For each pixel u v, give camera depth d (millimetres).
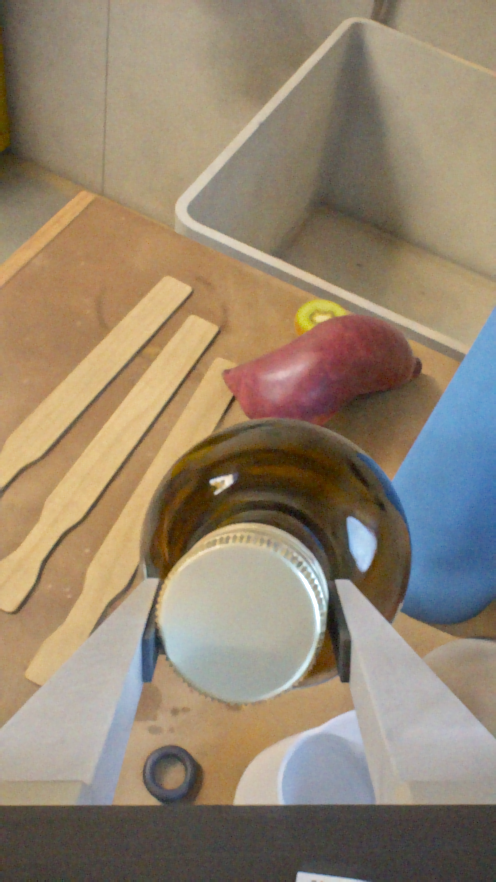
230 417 625
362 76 1206
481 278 1354
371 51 1177
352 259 1318
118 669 140
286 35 1616
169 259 717
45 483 558
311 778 468
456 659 513
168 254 720
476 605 535
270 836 81
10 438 570
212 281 711
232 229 1012
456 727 123
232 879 75
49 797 100
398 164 1278
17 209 2030
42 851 78
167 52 1750
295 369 582
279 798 380
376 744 126
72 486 557
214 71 1737
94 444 581
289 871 76
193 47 1717
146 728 475
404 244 1367
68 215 724
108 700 129
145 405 611
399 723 124
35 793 101
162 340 658
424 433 480
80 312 658
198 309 687
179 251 726
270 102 975
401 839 81
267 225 1163
